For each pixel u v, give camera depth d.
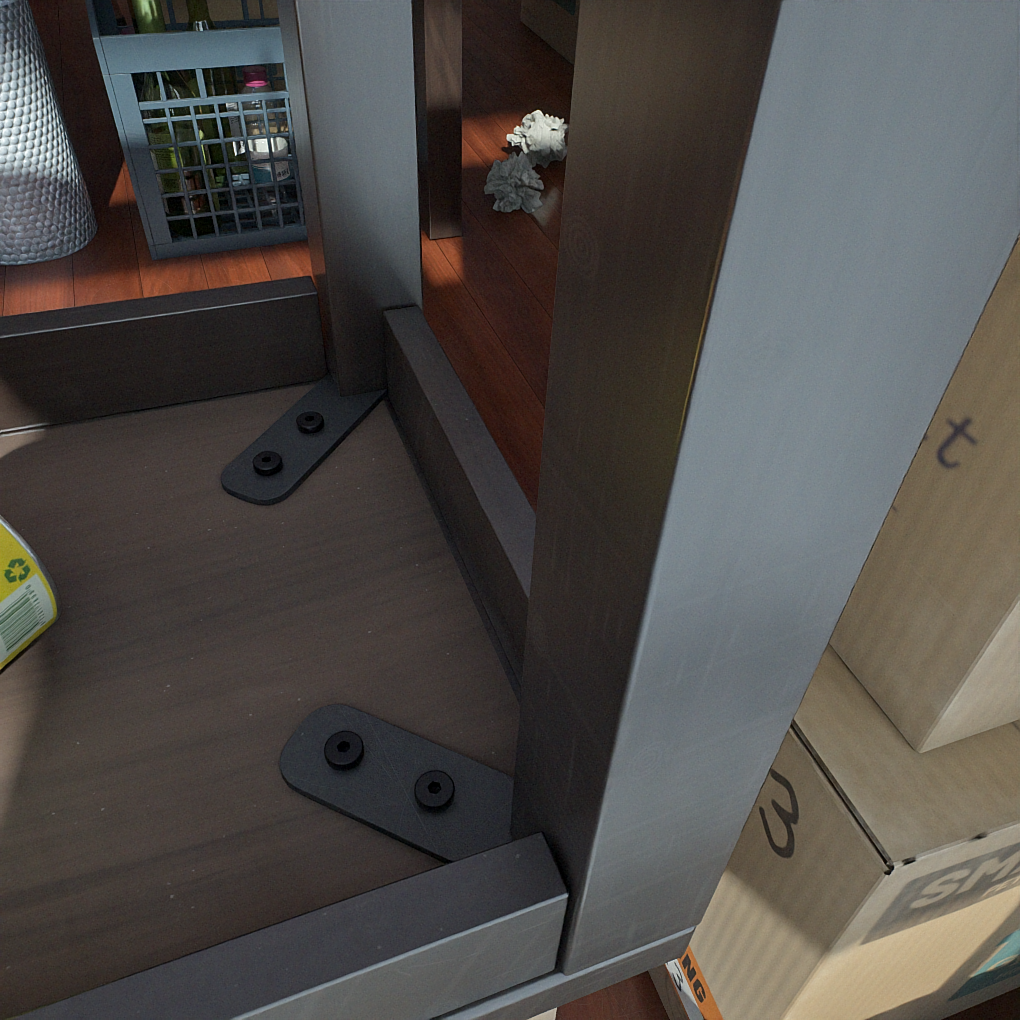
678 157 0.103
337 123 0.353
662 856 0.215
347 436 0.424
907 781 0.329
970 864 0.332
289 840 0.277
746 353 0.110
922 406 0.130
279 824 0.281
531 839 0.228
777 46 0.085
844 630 0.361
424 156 1.236
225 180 1.421
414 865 0.273
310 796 0.286
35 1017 0.196
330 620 0.342
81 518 0.377
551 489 0.170
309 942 0.208
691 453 0.119
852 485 0.138
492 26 2.109
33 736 0.301
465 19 2.142
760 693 0.175
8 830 0.277
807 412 0.122
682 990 0.518
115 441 0.415
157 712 0.309
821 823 0.339
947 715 0.319
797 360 0.114
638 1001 0.566
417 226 0.394
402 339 0.397
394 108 0.357
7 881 0.266
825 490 0.136
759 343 0.110
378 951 0.207
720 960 0.456
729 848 0.228
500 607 0.325
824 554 0.149
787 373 0.115
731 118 0.092
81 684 0.317
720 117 0.094
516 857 0.225
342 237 0.385
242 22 1.373
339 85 0.344
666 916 0.246
